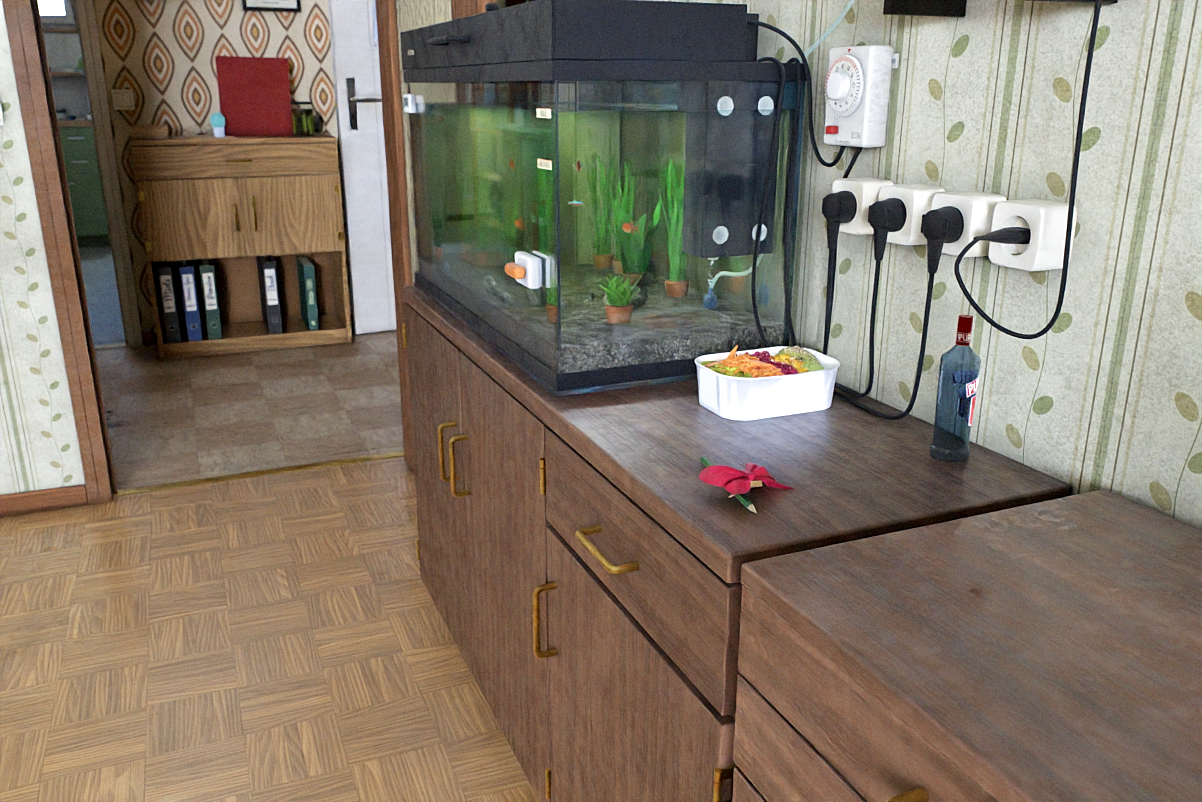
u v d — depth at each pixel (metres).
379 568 2.356
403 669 1.946
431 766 1.668
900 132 1.158
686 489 0.970
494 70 1.336
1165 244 0.863
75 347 2.588
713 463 1.037
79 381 2.616
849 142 1.192
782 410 1.185
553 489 1.251
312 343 4.390
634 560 1.033
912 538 0.819
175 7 4.072
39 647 2.021
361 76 4.271
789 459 1.049
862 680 0.643
